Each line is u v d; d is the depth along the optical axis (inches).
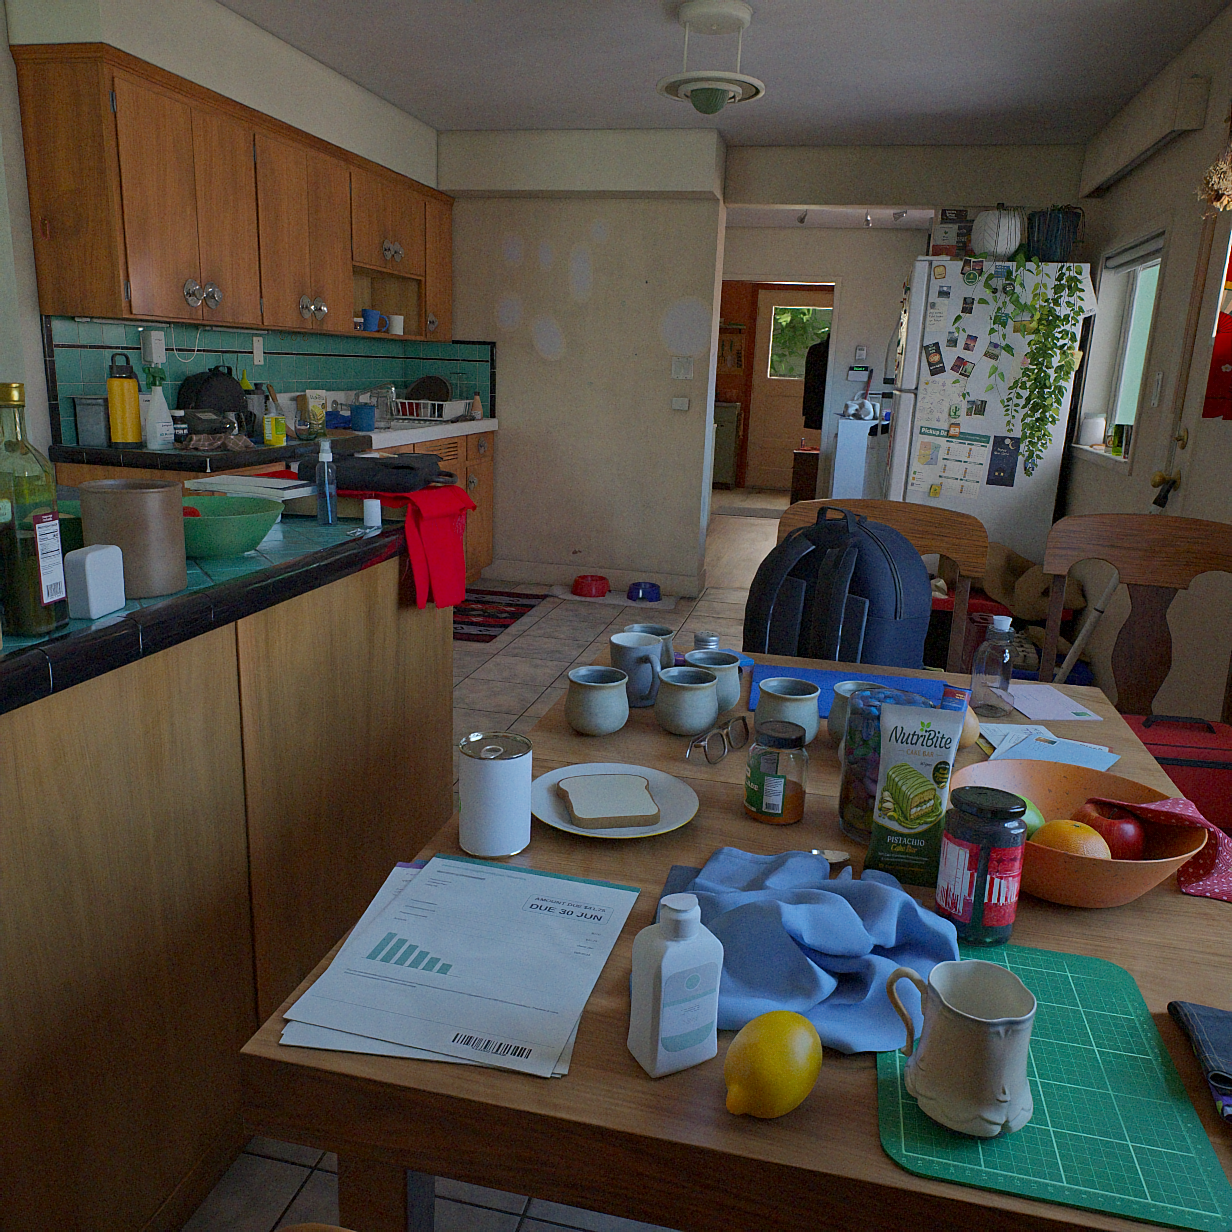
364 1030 29.59
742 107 171.64
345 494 80.21
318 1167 61.92
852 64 145.18
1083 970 34.17
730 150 201.88
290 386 177.90
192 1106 57.29
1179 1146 26.43
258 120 141.86
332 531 75.24
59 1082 46.60
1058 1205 24.53
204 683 54.64
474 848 40.27
